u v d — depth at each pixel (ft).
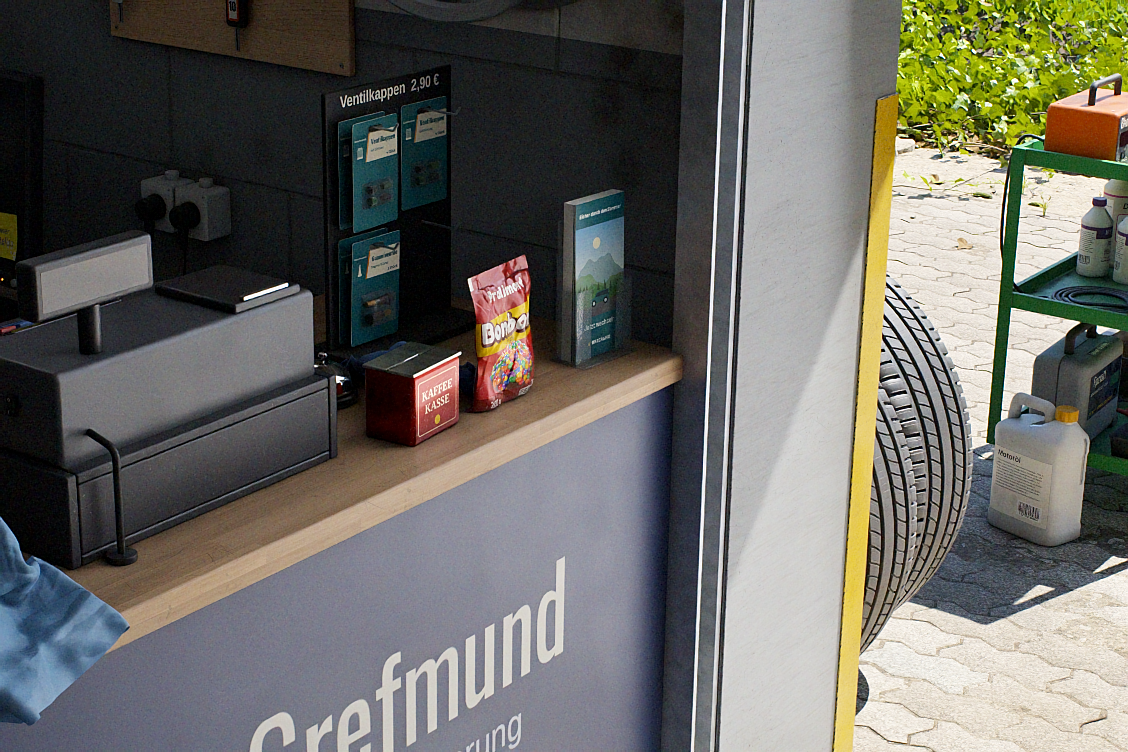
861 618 10.921
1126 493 15.791
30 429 6.994
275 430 7.677
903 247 22.007
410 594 8.011
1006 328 15.195
